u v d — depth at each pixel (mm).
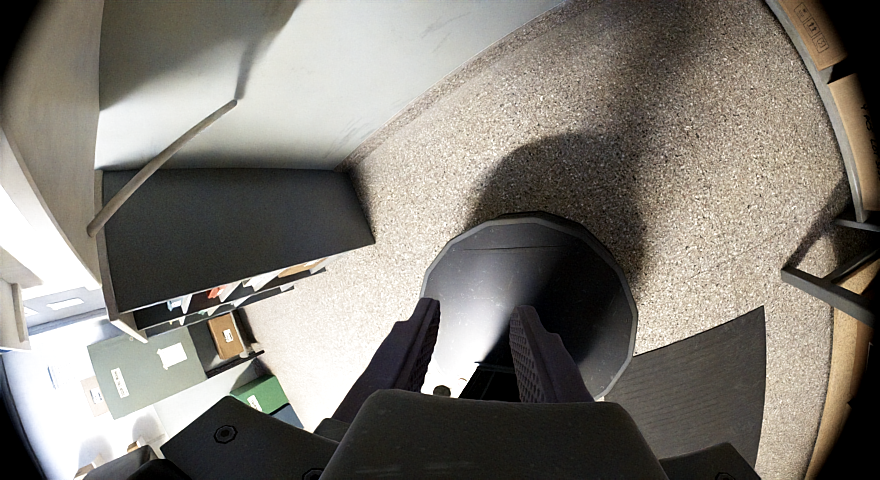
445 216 926
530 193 766
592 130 640
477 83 788
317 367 1582
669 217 561
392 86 704
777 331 368
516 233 563
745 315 437
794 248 334
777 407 333
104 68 193
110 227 343
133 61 226
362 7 399
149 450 124
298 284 1504
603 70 586
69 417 623
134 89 268
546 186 738
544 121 707
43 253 324
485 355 645
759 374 393
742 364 435
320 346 1500
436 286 689
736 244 452
